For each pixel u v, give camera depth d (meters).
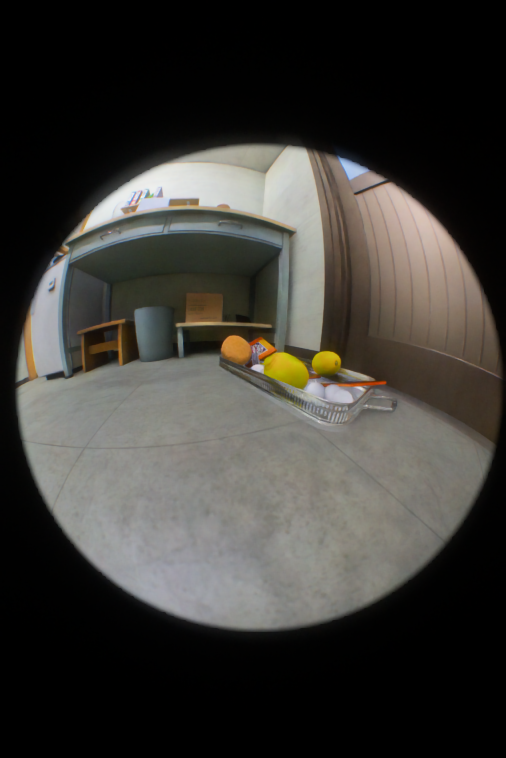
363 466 0.103
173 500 0.070
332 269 0.383
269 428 0.167
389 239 0.170
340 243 0.313
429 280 0.130
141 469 0.086
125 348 0.516
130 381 0.293
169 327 0.585
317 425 0.168
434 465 0.069
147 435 0.128
